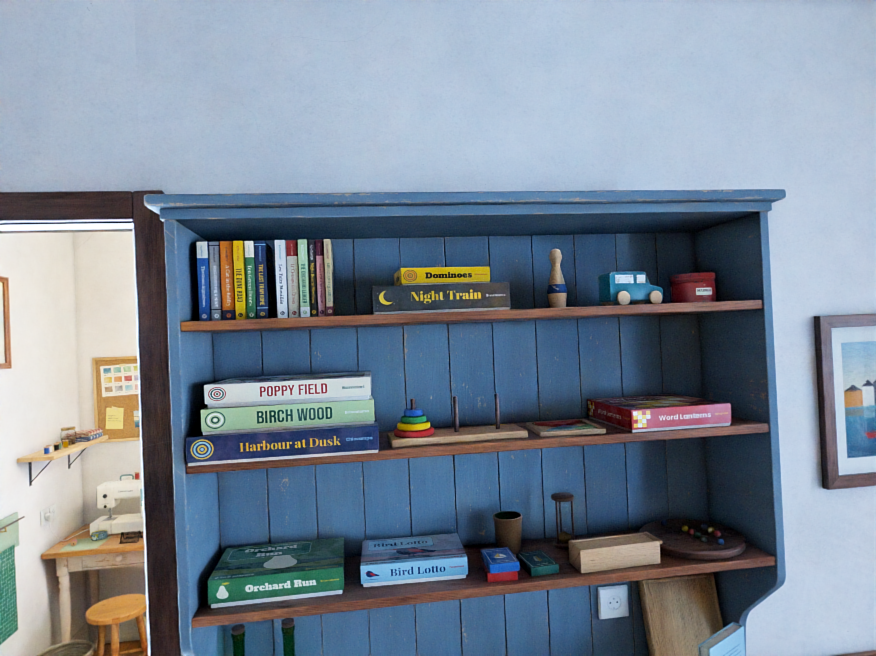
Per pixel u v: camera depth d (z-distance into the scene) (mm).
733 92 1622
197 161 1419
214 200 1136
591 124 1562
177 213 1147
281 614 1170
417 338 1472
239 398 1183
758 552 1352
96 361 3697
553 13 1553
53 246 3454
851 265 1663
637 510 1545
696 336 1578
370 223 1272
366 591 1234
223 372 1405
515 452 1502
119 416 3708
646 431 1294
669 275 1570
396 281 1339
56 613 3318
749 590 1419
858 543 1650
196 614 1163
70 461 3549
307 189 1454
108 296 3725
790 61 1648
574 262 1538
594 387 1535
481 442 1248
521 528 1427
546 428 1361
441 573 1271
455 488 1479
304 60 1459
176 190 1411
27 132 1367
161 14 1413
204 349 1330
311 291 1262
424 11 1504
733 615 1486
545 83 1546
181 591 1141
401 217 1223
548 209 1253
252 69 1441
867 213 1674
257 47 1444
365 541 1405
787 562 1618
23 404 3078
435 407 1475
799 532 1625
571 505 1438
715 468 1536
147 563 1371
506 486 1497
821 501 1636
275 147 1445
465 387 1487
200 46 1425
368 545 1377
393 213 1207
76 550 3195
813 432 1637
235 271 1235
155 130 1407
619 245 1552
